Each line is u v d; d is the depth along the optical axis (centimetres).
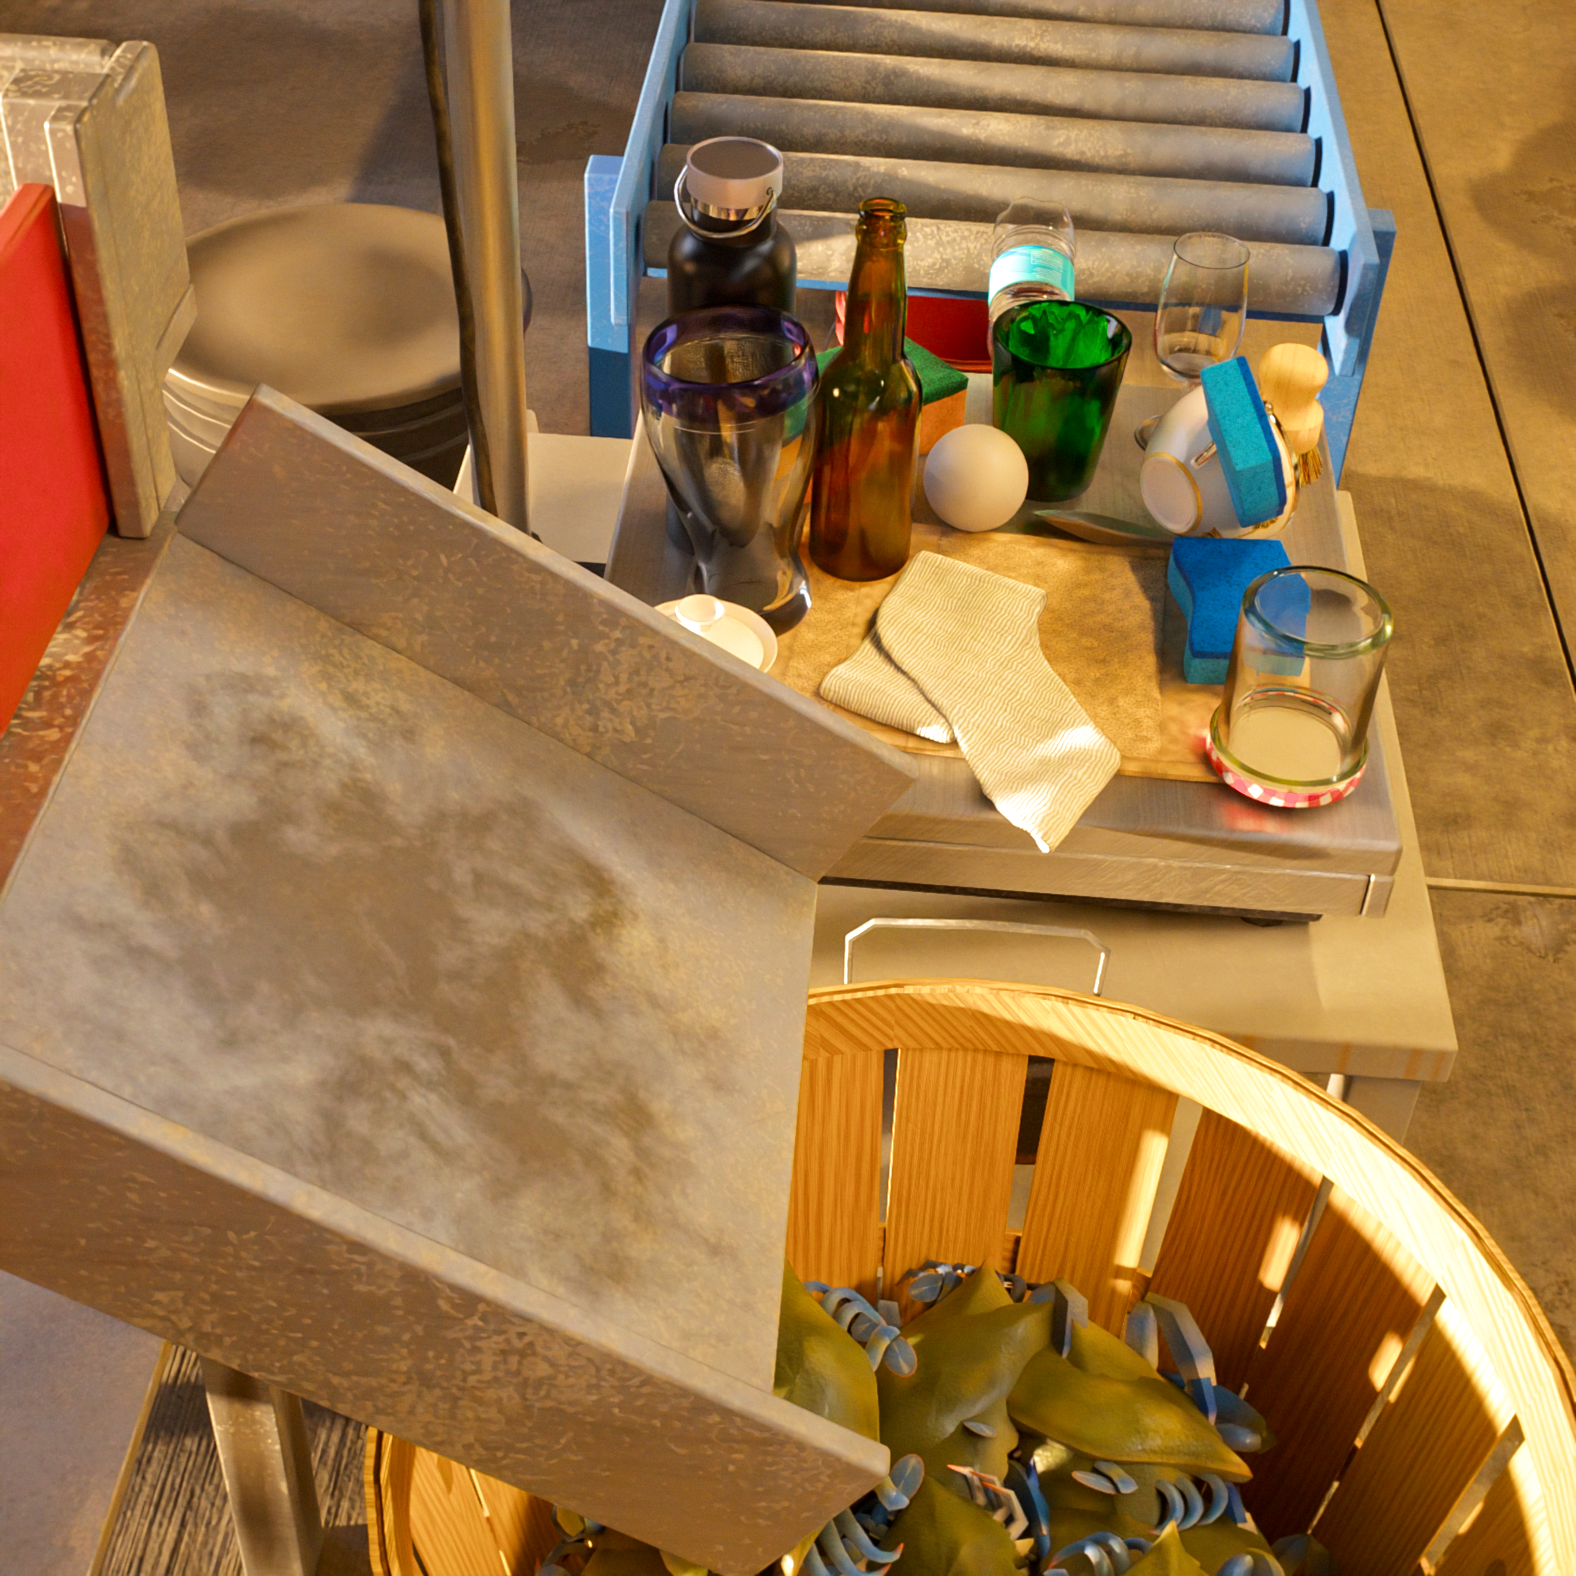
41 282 71.5
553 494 163.4
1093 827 124.7
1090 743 127.5
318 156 286.0
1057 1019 104.2
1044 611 137.7
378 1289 59.8
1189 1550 97.5
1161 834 124.7
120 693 74.3
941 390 147.8
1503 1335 93.2
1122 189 172.8
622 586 138.6
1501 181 293.8
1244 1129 103.5
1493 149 300.5
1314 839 124.5
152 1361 122.6
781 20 193.7
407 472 79.1
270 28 312.9
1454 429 249.7
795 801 86.8
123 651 75.5
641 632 82.1
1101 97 186.3
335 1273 59.5
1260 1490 109.4
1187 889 127.1
